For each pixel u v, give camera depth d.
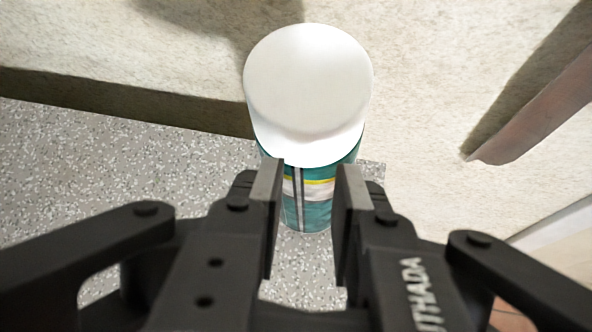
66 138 0.392
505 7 0.289
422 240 0.095
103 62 0.466
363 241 0.082
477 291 0.083
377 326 0.054
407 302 0.057
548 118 0.360
